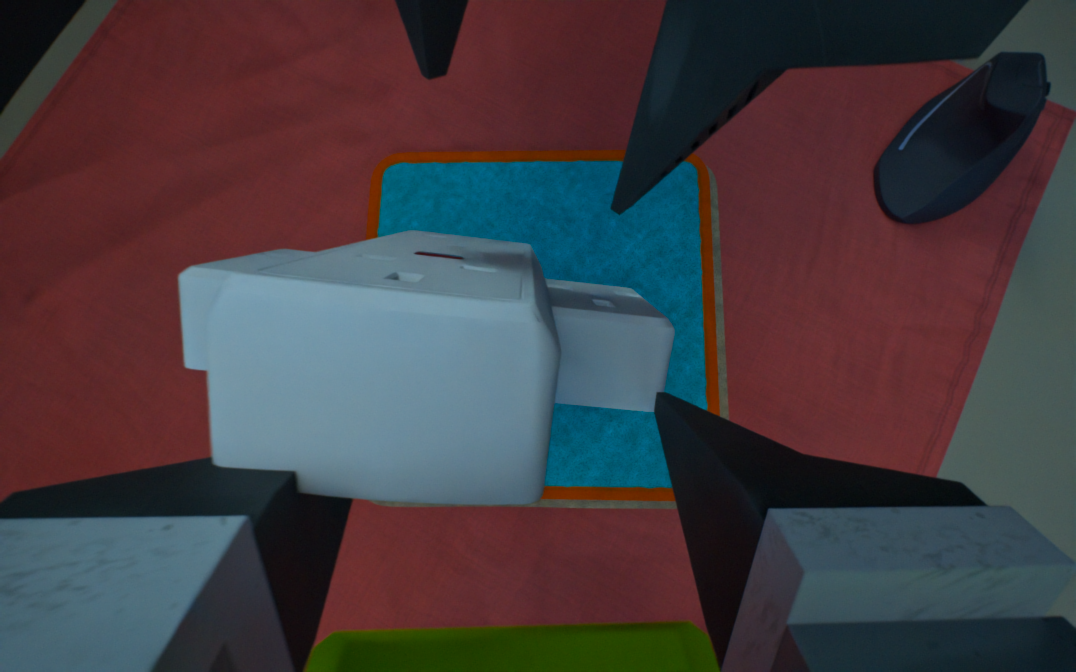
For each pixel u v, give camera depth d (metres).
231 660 0.067
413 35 0.117
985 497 0.309
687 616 0.303
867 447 0.316
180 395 0.338
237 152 0.367
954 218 0.338
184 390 0.339
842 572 0.067
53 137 0.375
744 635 0.084
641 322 0.136
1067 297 0.327
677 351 0.326
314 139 0.366
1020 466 0.311
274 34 0.382
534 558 0.306
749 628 0.082
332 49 0.378
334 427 0.084
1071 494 0.307
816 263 0.336
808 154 0.349
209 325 0.081
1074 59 0.354
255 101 0.374
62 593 0.060
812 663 0.066
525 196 0.348
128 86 0.380
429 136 0.363
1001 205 0.338
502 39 0.374
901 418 0.318
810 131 0.352
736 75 0.074
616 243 0.340
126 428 0.336
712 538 0.097
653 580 0.308
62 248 0.360
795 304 0.332
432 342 0.081
